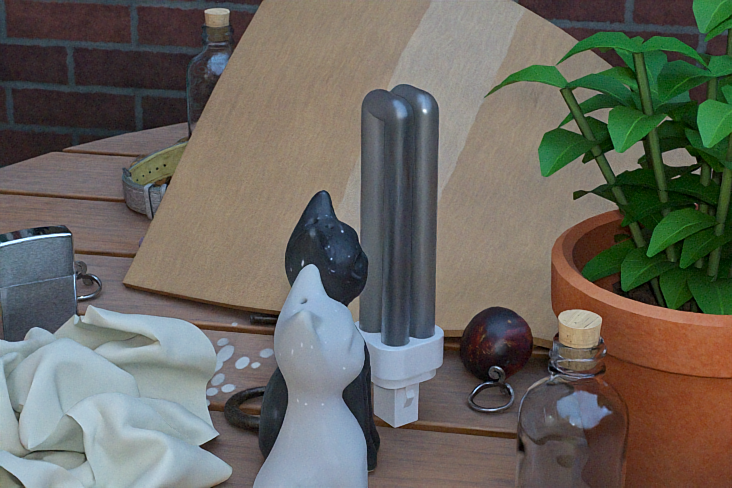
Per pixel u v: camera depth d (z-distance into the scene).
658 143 0.575
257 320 0.774
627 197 0.606
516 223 0.803
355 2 0.852
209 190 0.825
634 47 0.559
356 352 0.548
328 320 0.542
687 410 0.582
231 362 0.739
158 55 2.551
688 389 0.577
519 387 0.717
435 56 0.823
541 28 0.847
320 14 0.855
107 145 1.029
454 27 0.832
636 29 2.396
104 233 0.887
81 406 0.615
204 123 0.848
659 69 0.603
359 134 0.810
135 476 0.616
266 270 0.786
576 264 0.633
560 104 0.837
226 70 0.860
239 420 0.675
